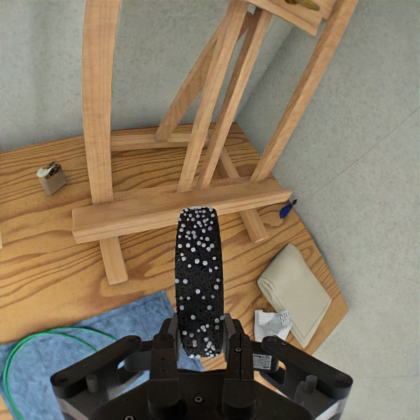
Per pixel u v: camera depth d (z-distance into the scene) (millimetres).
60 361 200
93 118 170
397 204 308
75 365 75
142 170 391
